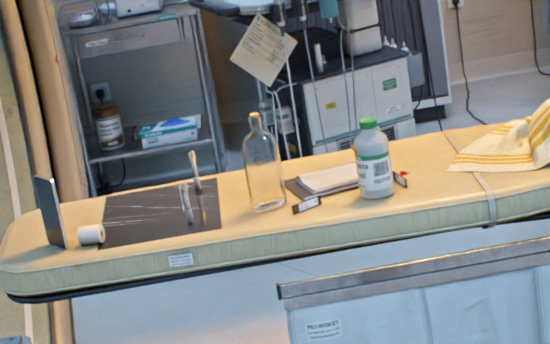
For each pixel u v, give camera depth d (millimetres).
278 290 2630
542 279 2671
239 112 6671
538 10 6628
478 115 6113
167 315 4469
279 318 4301
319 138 4962
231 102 6654
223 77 6608
